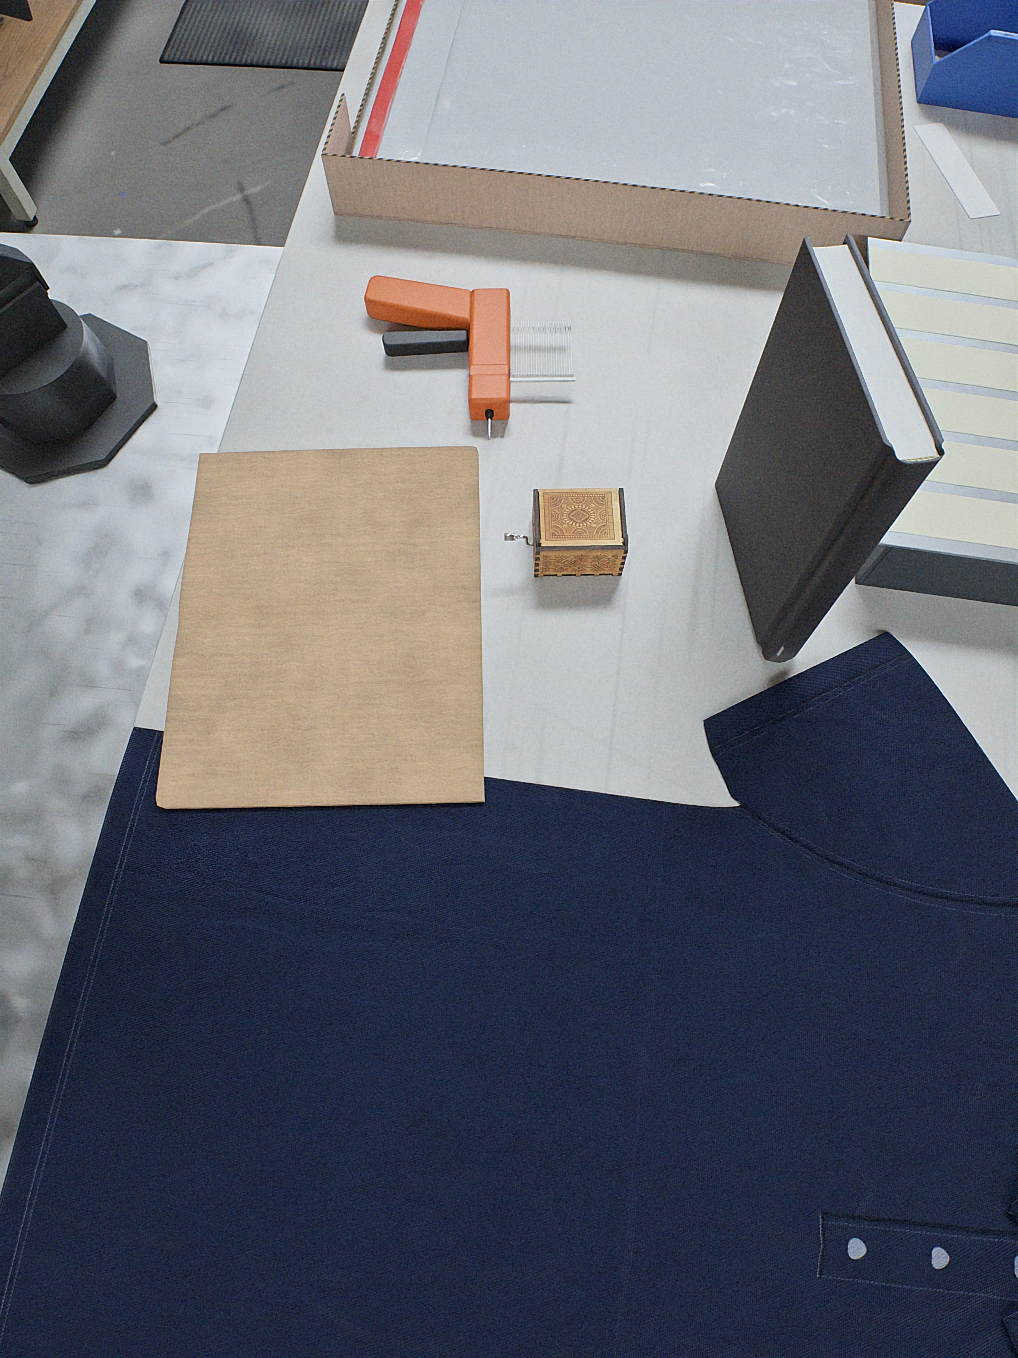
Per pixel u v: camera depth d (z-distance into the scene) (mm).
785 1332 450
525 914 528
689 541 625
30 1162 475
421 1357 446
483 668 589
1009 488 573
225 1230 465
